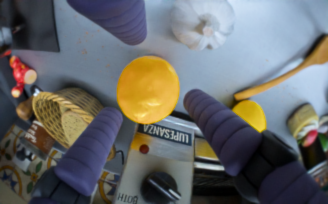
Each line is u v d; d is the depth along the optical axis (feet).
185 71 0.502
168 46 0.444
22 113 0.673
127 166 0.420
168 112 0.361
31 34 0.458
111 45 0.485
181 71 0.507
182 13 0.253
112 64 0.552
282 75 0.327
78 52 0.534
